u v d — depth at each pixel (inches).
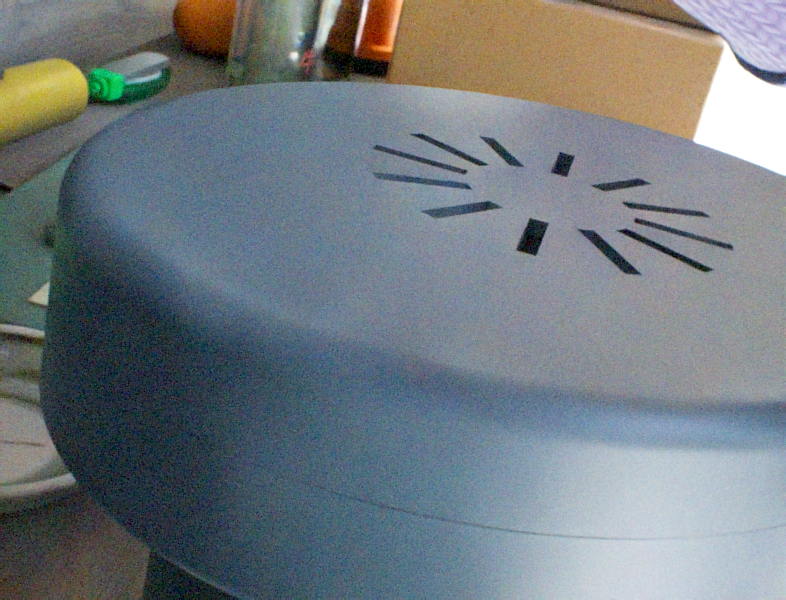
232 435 4.85
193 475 5.01
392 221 6.13
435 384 4.60
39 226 19.39
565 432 4.64
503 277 5.73
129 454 5.22
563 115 9.41
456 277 5.59
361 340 4.72
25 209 19.93
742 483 5.03
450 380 4.62
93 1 31.87
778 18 15.72
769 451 5.00
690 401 4.88
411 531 4.80
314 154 6.94
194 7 33.20
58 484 11.83
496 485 4.70
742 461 4.96
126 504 5.30
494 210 6.69
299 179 6.44
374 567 4.89
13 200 20.18
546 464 4.68
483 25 26.41
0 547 12.11
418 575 4.89
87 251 5.28
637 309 5.72
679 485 4.88
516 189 7.18
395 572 4.89
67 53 30.99
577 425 4.65
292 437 4.74
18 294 16.96
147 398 5.05
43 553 12.17
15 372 14.43
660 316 5.70
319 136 7.31
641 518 4.91
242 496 4.92
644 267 6.33
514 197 7.01
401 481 4.71
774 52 16.43
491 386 4.64
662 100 26.04
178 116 7.05
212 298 4.83
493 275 5.72
